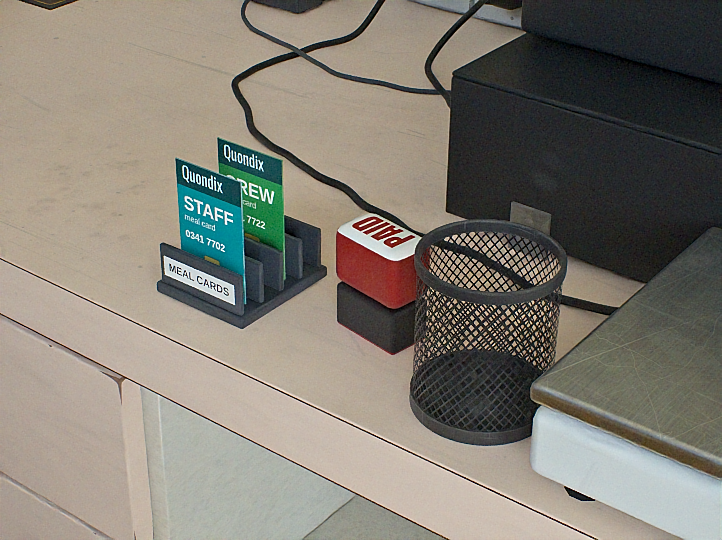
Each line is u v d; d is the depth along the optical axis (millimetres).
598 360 698
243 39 1276
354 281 818
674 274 774
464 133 924
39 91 1165
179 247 933
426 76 1202
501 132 905
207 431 967
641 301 748
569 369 691
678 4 876
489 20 1320
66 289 886
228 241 840
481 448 744
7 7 1348
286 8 1334
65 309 896
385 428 759
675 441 641
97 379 907
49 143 1075
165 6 1353
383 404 779
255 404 811
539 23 947
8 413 999
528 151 897
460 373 726
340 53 1247
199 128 1102
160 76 1196
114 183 1016
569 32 935
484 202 938
